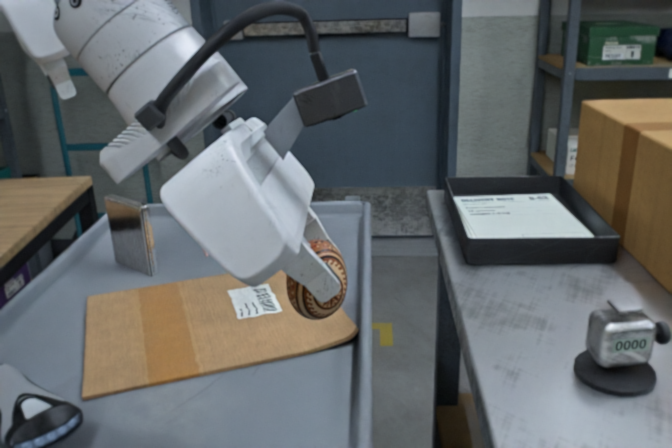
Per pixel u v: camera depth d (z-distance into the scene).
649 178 0.717
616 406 0.506
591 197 0.895
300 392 0.588
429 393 1.973
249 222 0.330
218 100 0.356
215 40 0.323
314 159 3.015
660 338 0.531
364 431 0.501
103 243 0.942
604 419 0.491
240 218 0.330
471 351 0.589
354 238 0.932
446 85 2.772
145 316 0.721
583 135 0.920
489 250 0.753
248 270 0.336
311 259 0.393
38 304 0.765
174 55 0.376
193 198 0.332
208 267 0.852
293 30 2.742
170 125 0.342
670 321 0.625
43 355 0.658
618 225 0.804
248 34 2.757
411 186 3.040
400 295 2.587
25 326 0.716
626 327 0.512
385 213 3.096
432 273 2.768
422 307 2.487
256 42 2.828
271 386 0.598
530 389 0.531
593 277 0.722
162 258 0.884
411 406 1.915
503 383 0.540
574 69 2.177
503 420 0.495
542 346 0.592
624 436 0.472
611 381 0.526
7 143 2.398
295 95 0.390
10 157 2.419
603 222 0.790
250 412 0.562
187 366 0.624
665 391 0.521
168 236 0.961
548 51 2.579
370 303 0.704
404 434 1.798
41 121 2.788
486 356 0.579
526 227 0.844
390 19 2.744
